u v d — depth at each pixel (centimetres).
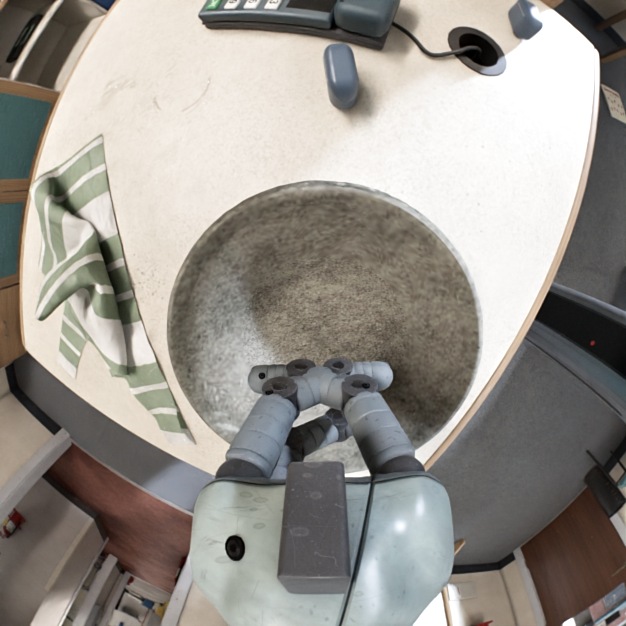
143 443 136.1
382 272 22.8
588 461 124.6
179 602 87.1
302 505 5.4
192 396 23.4
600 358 41.7
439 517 6.8
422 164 22.3
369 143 22.1
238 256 21.5
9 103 41.1
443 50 18.0
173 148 23.1
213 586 5.5
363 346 27.0
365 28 15.5
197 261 20.0
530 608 93.7
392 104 20.7
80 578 132.9
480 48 18.4
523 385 108.2
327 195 18.2
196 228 25.4
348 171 23.1
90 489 170.9
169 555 194.2
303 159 23.0
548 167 20.5
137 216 25.3
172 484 145.8
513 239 23.4
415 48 18.3
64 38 54.6
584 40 11.8
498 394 110.3
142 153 23.2
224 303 23.5
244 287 23.7
